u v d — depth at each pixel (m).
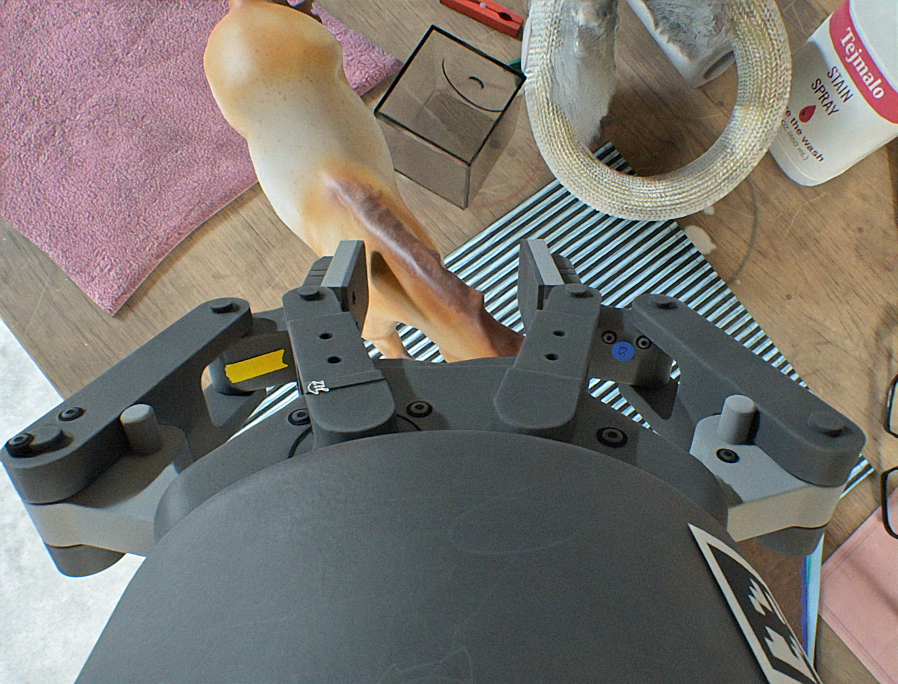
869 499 0.435
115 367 0.106
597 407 0.099
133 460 0.095
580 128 0.400
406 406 0.098
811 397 0.100
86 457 0.088
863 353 0.452
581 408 0.098
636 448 0.089
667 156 0.470
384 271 0.172
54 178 0.448
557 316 0.115
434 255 0.167
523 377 0.091
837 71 0.380
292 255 0.450
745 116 0.386
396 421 0.086
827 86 0.392
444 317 0.160
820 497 0.092
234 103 0.197
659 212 0.411
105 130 0.456
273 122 0.196
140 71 0.464
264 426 0.093
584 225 0.457
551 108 0.399
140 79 0.463
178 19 0.471
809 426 0.092
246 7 0.209
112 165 0.452
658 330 0.123
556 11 0.369
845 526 0.432
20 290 0.439
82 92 0.460
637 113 0.475
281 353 0.131
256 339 0.128
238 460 0.086
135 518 0.084
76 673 1.189
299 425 0.093
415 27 0.480
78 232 0.442
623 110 0.475
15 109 0.456
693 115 0.476
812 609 0.418
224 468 0.084
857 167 0.474
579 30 0.347
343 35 0.472
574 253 0.453
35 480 0.084
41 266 0.443
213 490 0.080
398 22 0.481
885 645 0.419
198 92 0.463
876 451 0.441
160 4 0.473
